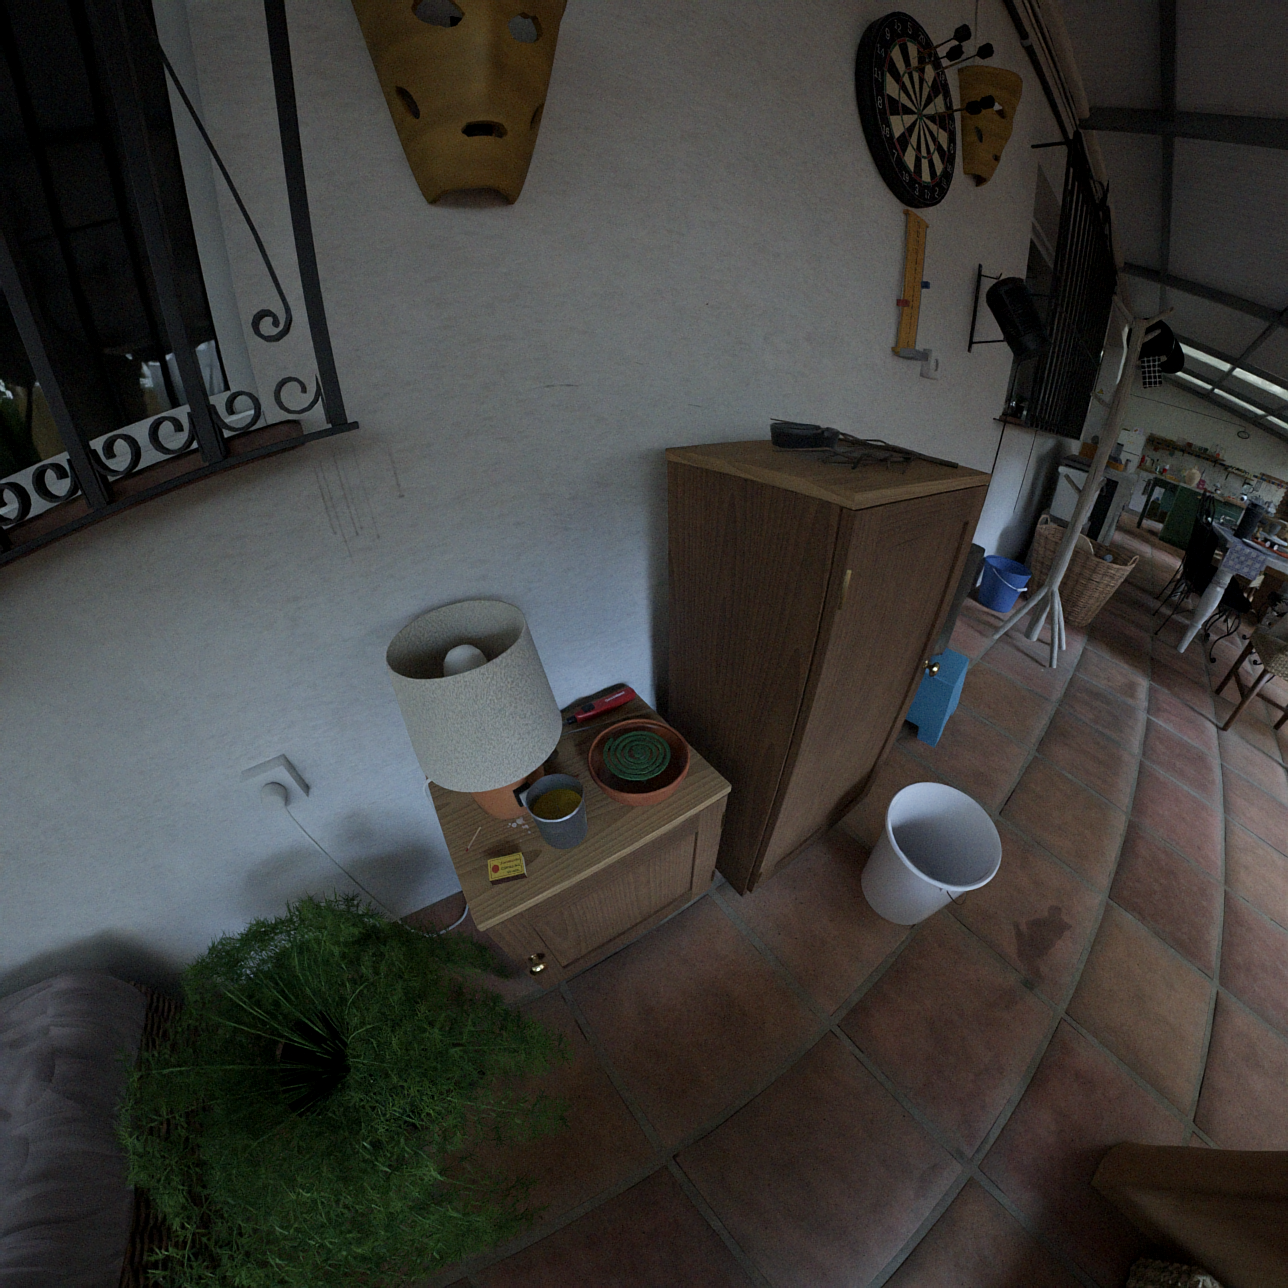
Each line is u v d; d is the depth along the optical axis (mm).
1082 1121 407
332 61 176
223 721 480
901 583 561
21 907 309
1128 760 1132
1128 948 650
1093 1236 249
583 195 405
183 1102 257
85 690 330
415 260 360
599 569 756
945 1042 617
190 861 513
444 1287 306
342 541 489
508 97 244
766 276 610
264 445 312
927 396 1063
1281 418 2266
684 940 873
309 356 356
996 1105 489
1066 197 743
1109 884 800
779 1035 688
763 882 913
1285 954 454
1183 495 3431
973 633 1875
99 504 214
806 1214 411
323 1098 368
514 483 592
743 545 553
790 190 526
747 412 753
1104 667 1606
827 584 464
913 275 764
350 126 230
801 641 527
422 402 462
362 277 340
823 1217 403
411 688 440
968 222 776
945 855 897
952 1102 518
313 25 143
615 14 251
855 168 546
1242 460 3427
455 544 587
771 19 308
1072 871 861
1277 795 828
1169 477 3689
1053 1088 477
